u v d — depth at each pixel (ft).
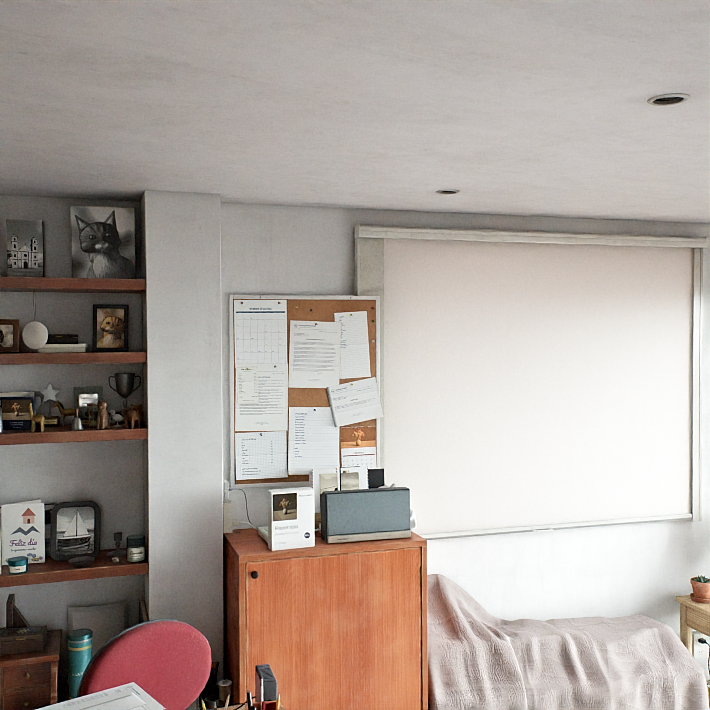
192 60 5.408
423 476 11.945
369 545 10.187
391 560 10.293
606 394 12.836
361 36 4.985
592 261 12.701
